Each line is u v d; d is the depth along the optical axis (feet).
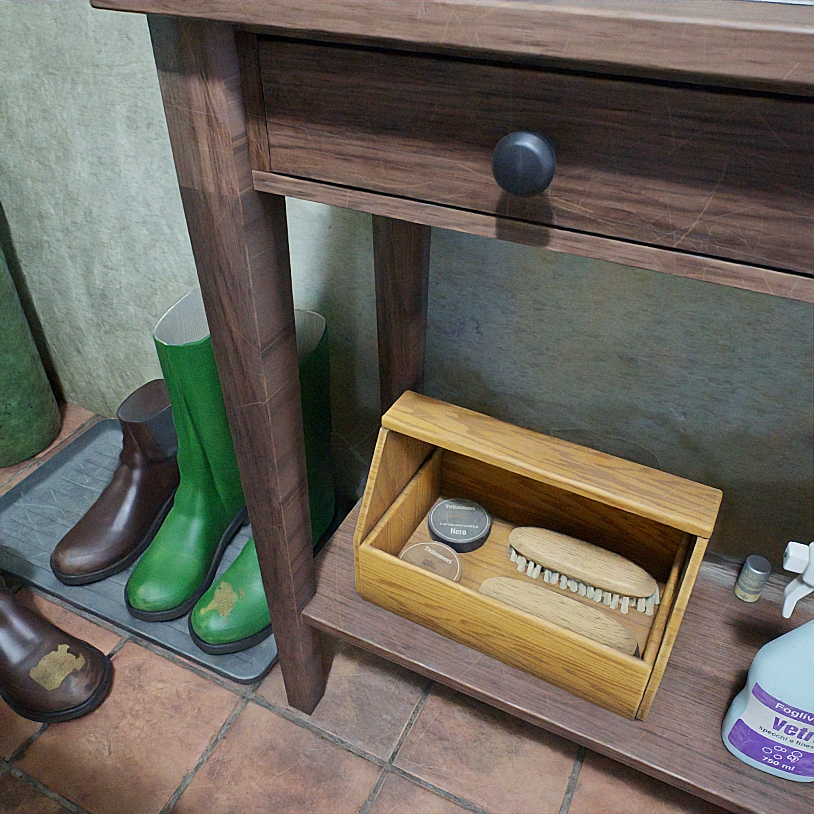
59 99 3.239
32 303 4.201
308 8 1.209
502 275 2.726
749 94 1.112
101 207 3.501
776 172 1.147
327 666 3.152
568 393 2.886
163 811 2.686
